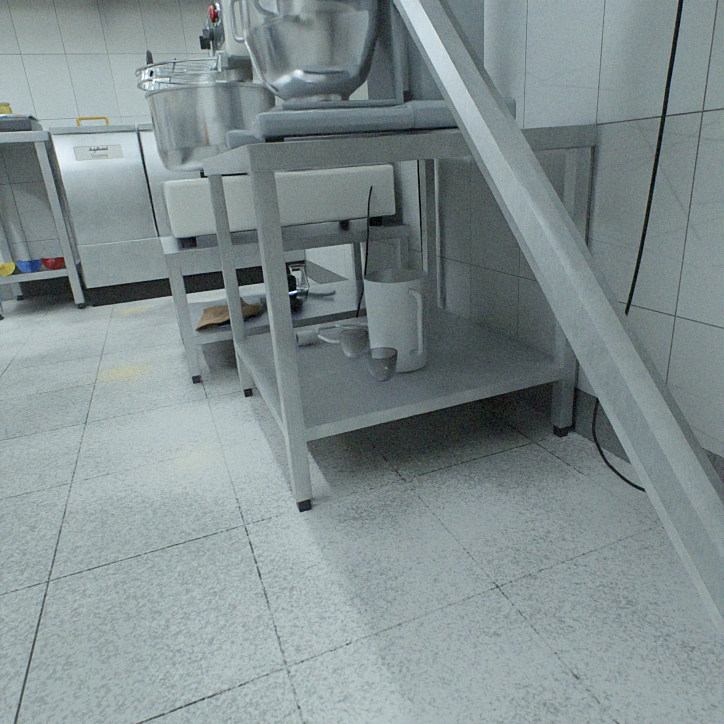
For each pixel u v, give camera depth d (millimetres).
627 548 791
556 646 643
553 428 1120
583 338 195
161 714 597
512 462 1033
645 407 179
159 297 2712
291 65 908
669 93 793
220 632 698
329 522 899
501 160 222
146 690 626
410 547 826
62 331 2216
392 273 1141
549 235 206
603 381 189
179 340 1973
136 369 1700
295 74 917
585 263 200
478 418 1217
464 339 1254
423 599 727
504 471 1006
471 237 1359
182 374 1628
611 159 912
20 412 1438
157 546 871
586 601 704
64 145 2354
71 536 912
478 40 999
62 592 788
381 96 1052
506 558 789
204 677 637
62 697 625
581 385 1084
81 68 2752
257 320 1624
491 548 811
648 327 905
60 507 997
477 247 1342
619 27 851
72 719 599
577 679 601
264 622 709
